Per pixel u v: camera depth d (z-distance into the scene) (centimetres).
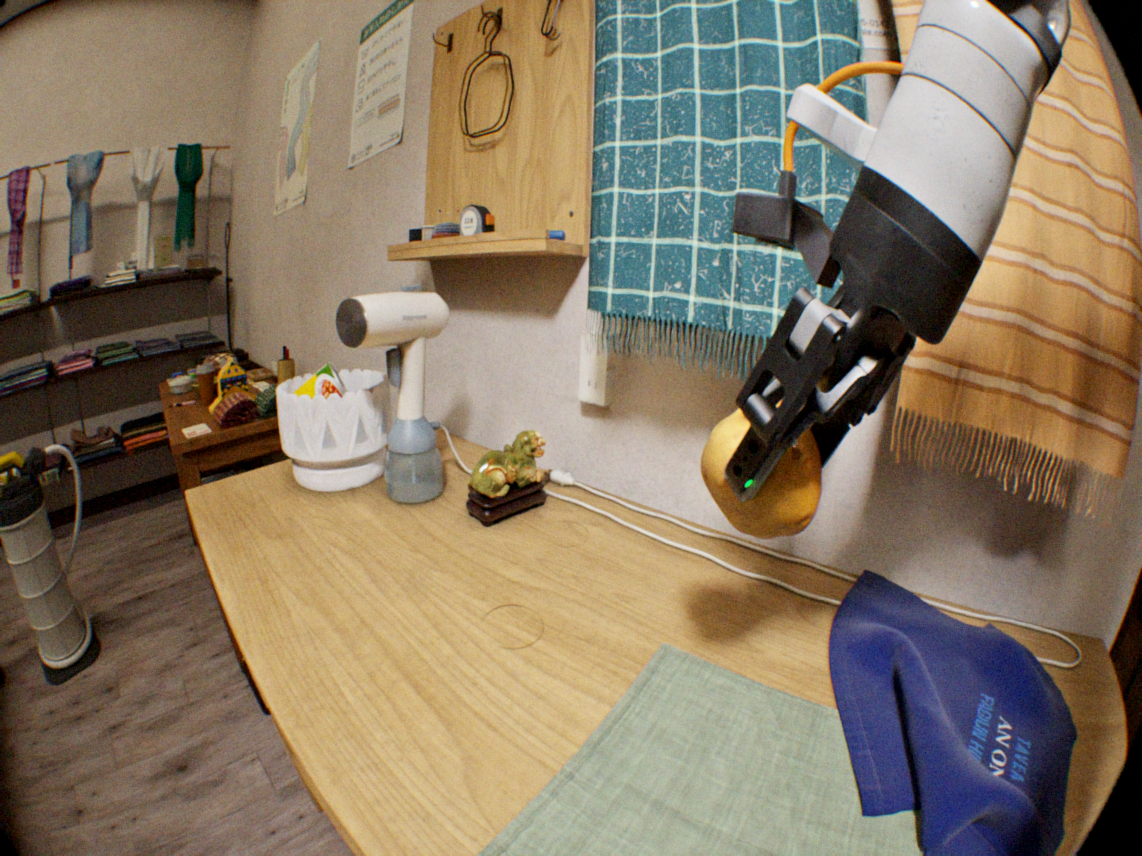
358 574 46.3
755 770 24.7
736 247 39.5
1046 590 27.5
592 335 66.2
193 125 184.2
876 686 28.9
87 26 89.0
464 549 53.2
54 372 138.5
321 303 132.0
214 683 105.1
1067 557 25.1
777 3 30.0
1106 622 17.4
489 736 28.9
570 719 30.8
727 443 24.1
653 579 48.6
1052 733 13.3
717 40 35.4
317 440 60.5
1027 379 22.1
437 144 82.7
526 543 55.3
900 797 18.0
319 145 122.3
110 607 114.9
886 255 14.2
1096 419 16.4
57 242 126.9
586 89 59.7
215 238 219.4
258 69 172.0
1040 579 28.5
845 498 48.2
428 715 30.1
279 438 119.4
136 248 163.8
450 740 28.2
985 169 9.7
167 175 180.4
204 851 54.0
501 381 83.9
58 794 35.0
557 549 54.3
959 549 37.7
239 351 194.9
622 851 20.2
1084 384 16.9
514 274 77.5
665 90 40.2
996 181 9.7
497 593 45.7
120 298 173.3
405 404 61.8
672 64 38.5
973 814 11.7
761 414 18.1
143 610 122.1
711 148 39.3
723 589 46.3
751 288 38.9
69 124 109.3
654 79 40.9
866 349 17.3
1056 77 11.0
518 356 80.1
